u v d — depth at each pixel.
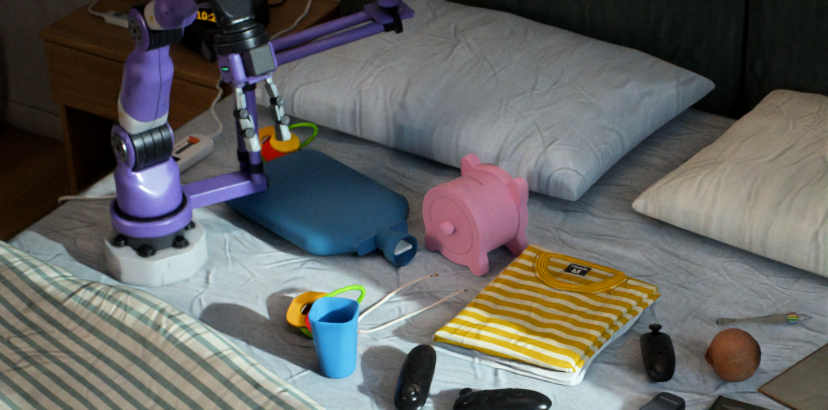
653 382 2.745
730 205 2.973
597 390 2.727
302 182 3.081
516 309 2.816
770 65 3.355
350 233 2.976
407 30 3.353
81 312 2.737
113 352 2.657
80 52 3.693
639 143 3.306
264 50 2.485
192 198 2.977
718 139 3.144
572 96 3.190
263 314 2.875
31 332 2.708
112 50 3.648
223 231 3.064
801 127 3.097
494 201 2.934
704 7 3.360
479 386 2.730
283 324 2.854
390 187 3.177
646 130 3.245
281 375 2.747
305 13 3.772
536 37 3.338
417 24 3.377
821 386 2.735
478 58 3.255
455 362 2.776
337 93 3.249
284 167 3.120
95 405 2.575
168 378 2.601
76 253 3.006
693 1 3.363
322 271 2.972
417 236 3.054
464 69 3.232
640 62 3.322
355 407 2.687
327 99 3.255
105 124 3.944
